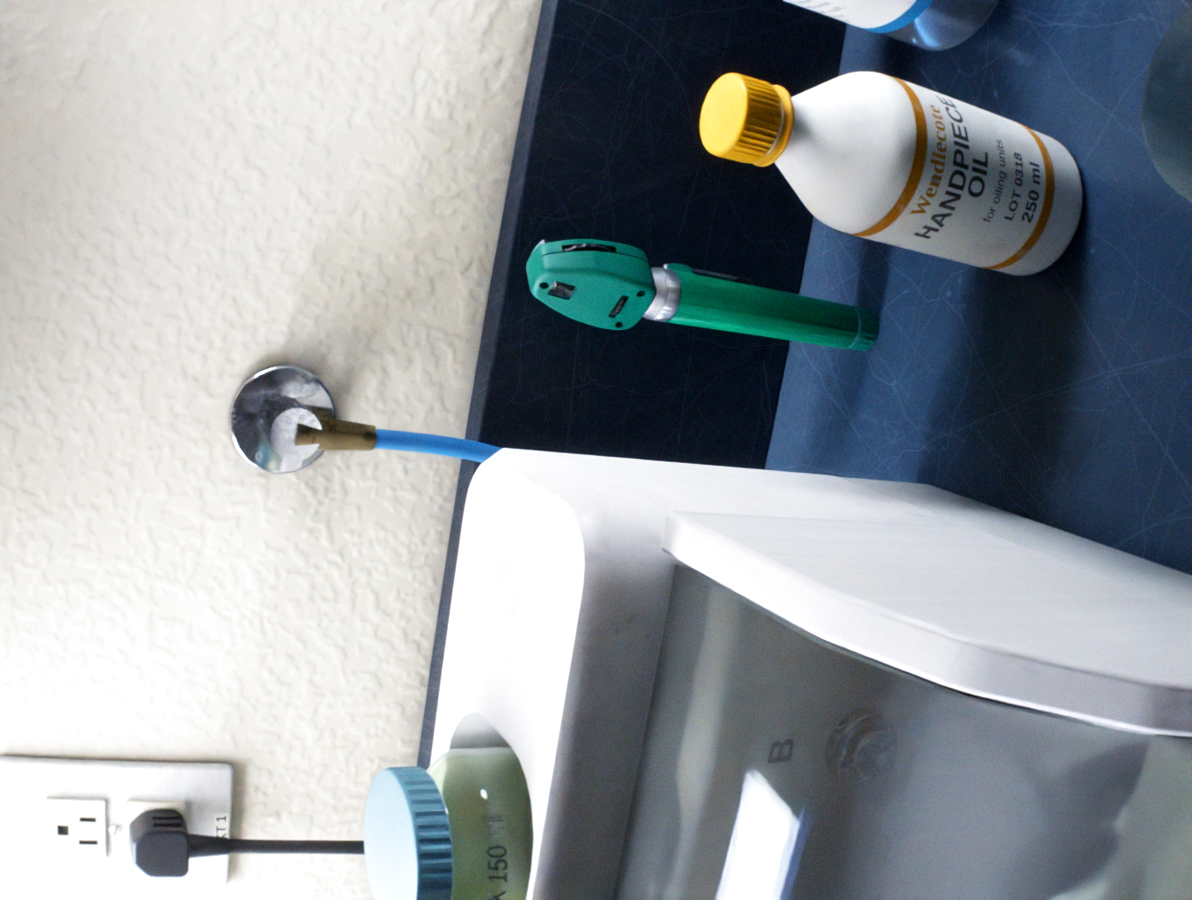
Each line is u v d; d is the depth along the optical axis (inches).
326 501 20.10
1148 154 15.27
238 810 20.60
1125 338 15.58
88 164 16.94
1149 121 15.25
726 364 22.24
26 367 17.20
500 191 20.23
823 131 14.57
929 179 14.81
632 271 17.81
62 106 16.51
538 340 20.38
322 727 21.02
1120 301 15.70
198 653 19.62
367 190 19.16
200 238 18.07
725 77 14.47
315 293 19.18
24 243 16.75
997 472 17.69
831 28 21.59
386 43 18.68
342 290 19.38
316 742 21.03
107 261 17.45
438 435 19.77
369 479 20.37
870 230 15.39
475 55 19.42
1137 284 15.42
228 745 20.24
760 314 19.20
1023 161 15.59
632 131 20.25
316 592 20.39
